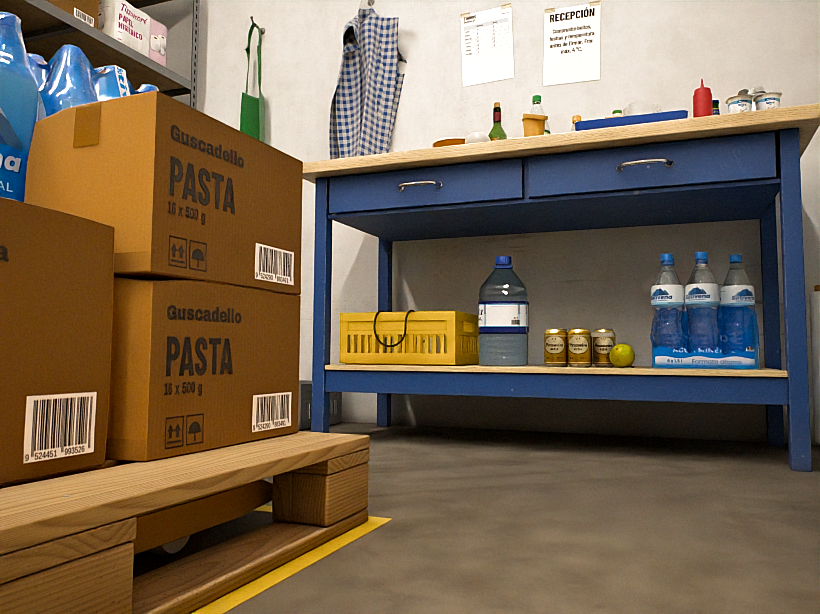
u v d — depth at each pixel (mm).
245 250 1047
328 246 2222
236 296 1024
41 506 605
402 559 931
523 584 832
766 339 2154
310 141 2955
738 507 1263
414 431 2473
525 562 921
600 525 1123
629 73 2466
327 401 2192
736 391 1735
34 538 558
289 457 917
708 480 1535
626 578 857
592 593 802
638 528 1105
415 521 1143
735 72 2333
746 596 795
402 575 864
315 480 1022
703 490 1420
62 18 2455
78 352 794
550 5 2596
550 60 2578
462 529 1092
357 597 785
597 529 1097
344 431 2459
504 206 2029
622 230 2435
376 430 2498
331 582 836
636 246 2413
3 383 704
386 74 2799
